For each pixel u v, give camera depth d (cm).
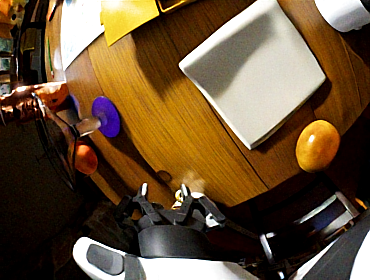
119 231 39.1
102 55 19.5
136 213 21.2
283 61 20.7
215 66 20.2
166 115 20.6
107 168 20.3
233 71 20.4
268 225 108.2
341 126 22.4
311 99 21.7
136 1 17.7
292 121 21.6
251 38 20.2
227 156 21.3
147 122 20.4
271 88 20.8
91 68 19.4
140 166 20.7
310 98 21.6
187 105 20.7
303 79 20.9
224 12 20.3
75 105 19.4
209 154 21.2
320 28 21.2
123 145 20.4
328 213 117.1
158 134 20.6
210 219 10.8
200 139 21.0
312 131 17.6
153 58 20.1
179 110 20.6
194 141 20.9
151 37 19.9
